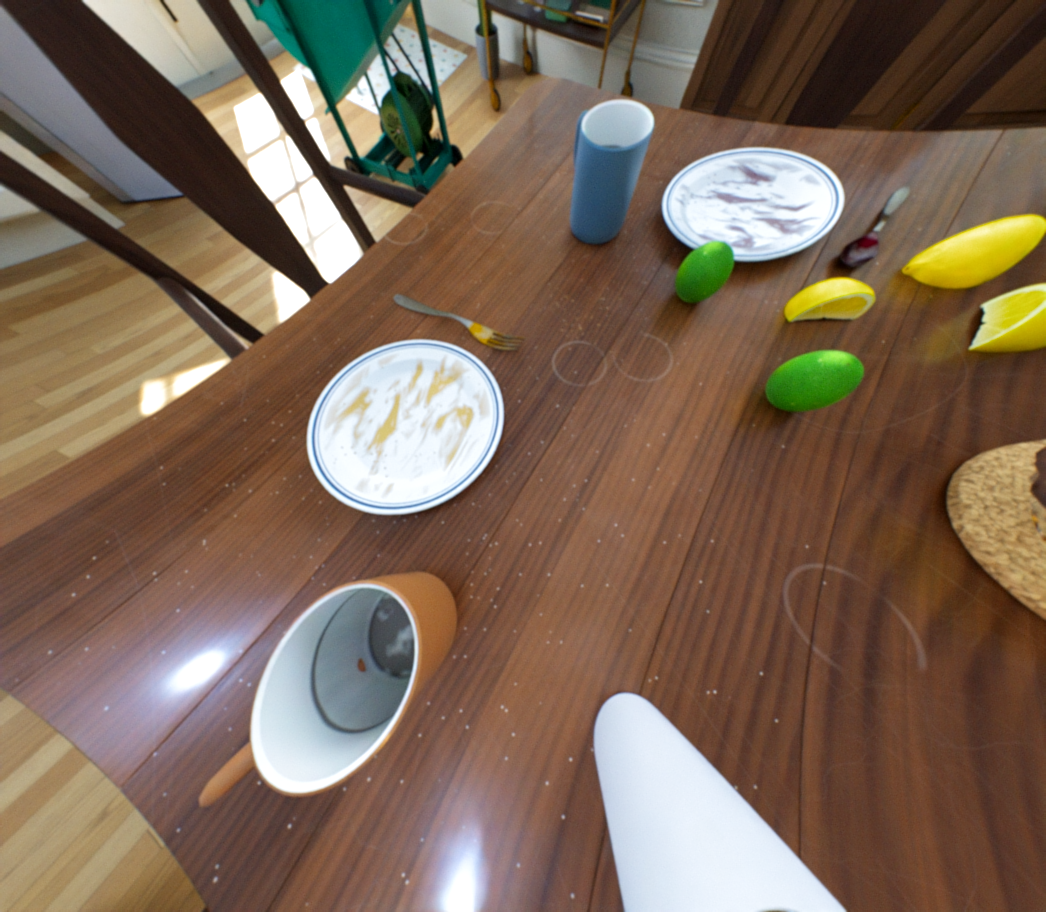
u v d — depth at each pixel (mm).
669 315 372
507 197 465
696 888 111
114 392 1242
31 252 1469
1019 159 426
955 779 224
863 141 464
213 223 1602
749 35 664
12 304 1386
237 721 236
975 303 358
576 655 241
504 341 363
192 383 1257
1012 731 233
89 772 850
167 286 522
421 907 204
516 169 489
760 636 245
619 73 1909
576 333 365
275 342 367
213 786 157
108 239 488
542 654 241
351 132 1897
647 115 348
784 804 216
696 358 347
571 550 270
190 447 317
